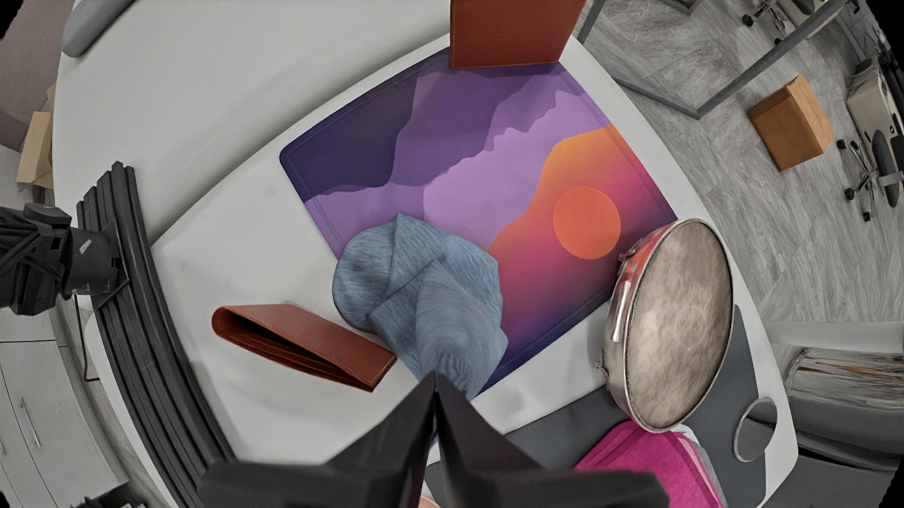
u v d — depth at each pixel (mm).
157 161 291
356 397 271
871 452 282
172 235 286
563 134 287
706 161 930
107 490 662
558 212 281
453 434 78
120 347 245
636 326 214
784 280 894
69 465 561
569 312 273
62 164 295
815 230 910
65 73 314
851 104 920
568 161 285
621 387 219
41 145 792
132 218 272
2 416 333
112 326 245
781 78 973
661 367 207
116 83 304
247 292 279
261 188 287
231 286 280
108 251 232
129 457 844
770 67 976
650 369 209
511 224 280
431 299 194
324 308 278
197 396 260
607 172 284
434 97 290
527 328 273
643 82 953
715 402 265
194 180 300
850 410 429
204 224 285
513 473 58
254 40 303
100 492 626
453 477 79
